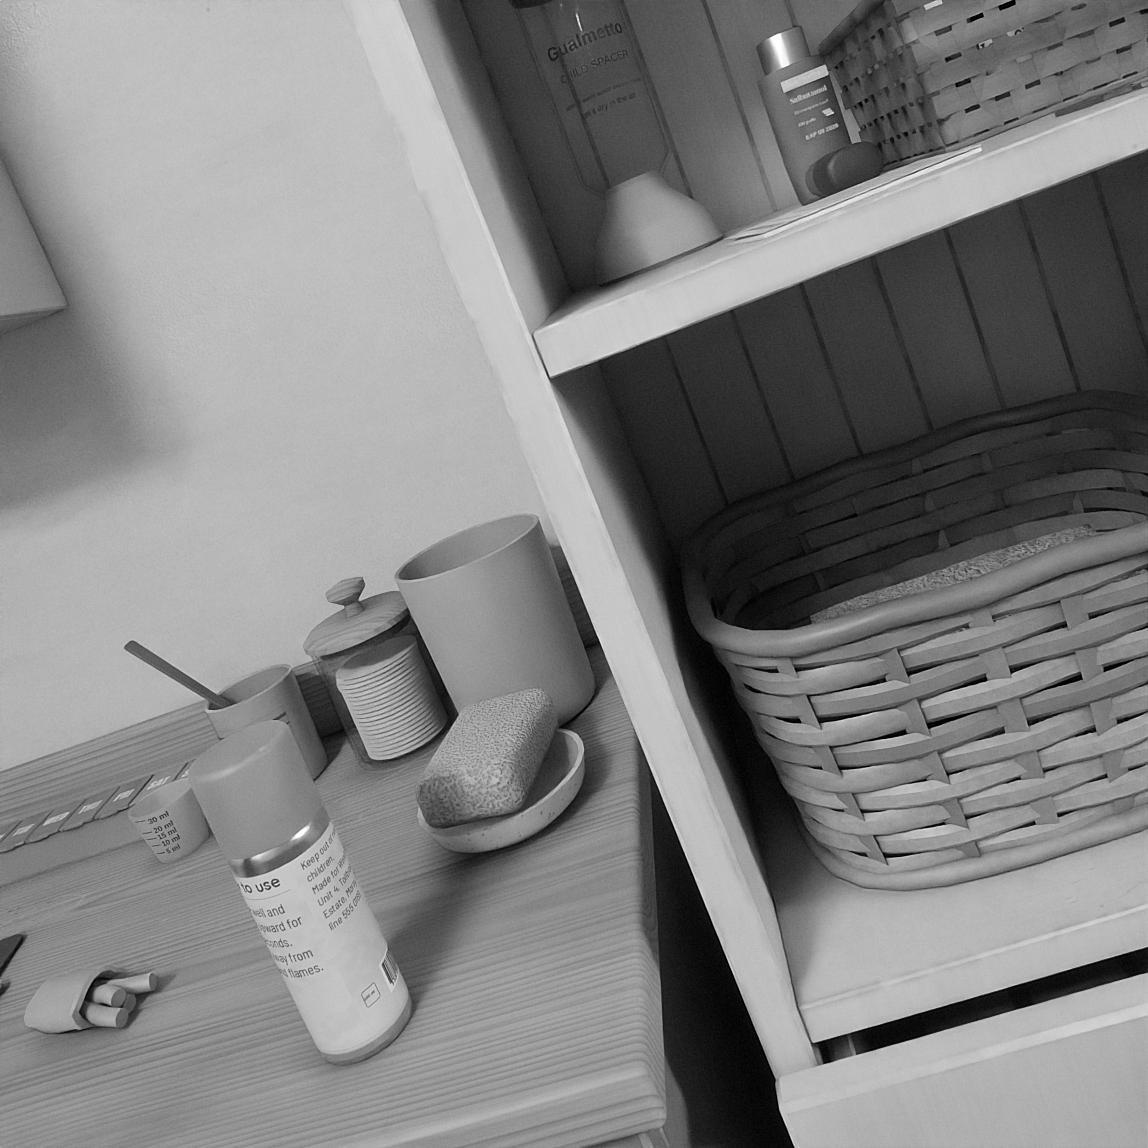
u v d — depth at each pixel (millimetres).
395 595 669
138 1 669
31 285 673
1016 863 425
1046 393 643
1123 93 376
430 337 694
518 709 529
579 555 371
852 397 653
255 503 726
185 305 704
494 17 628
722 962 642
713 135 630
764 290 353
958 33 449
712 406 661
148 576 743
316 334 700
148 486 730
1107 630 399
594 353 361
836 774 433
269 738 386
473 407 701
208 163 685
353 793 631
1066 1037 371
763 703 442
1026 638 405
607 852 465
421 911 477
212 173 686
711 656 684
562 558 716
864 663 413
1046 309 634
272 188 684
